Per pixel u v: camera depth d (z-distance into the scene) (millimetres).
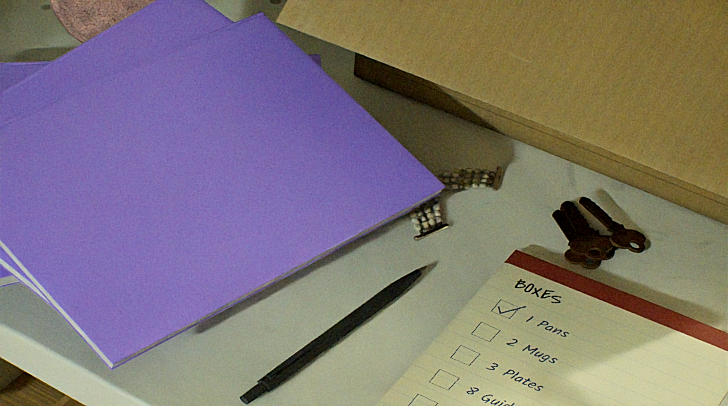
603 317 786
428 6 780
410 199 814
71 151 778
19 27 978
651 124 731
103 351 717
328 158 817
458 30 772
